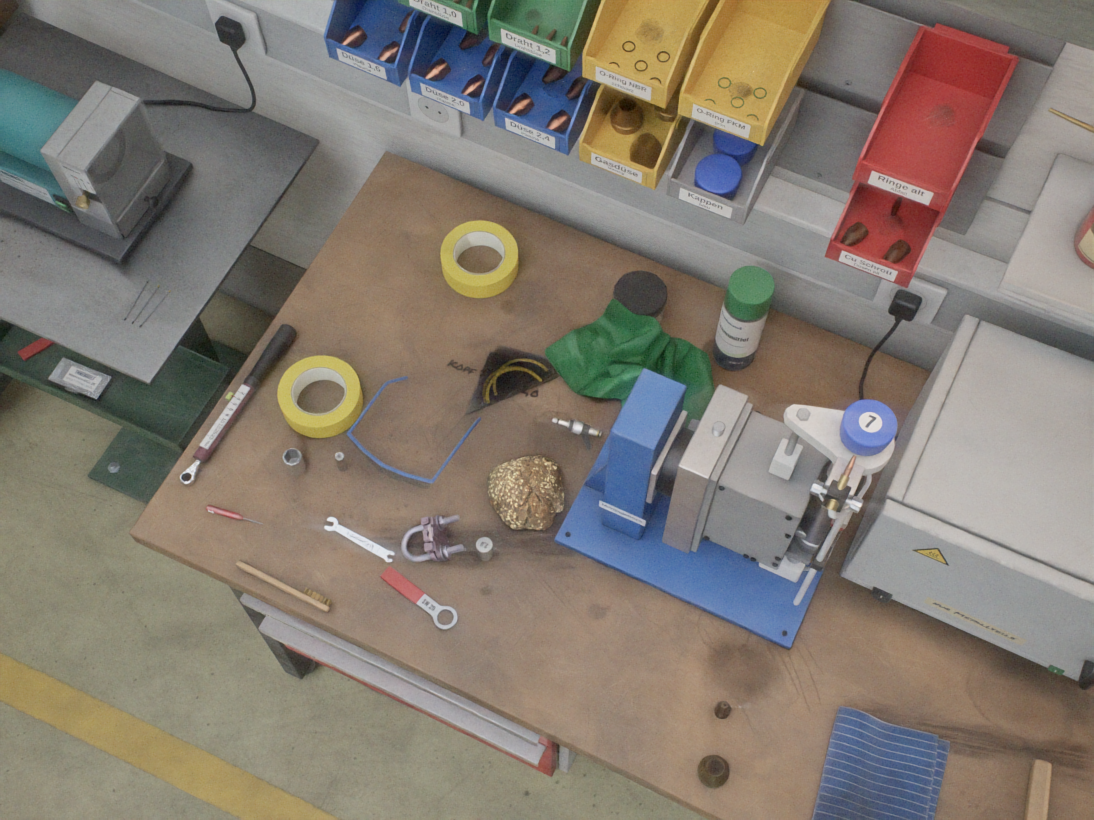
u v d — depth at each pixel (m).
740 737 1.863
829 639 1.922
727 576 1.947
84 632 2.851
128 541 2.935
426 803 2.706
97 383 2.447
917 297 1.873
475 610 1.937
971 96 1.581
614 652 1.912
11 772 2.734
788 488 1.658
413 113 2.062
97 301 2.089
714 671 1.901
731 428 1.674
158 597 2.882
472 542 1.980
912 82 1.591
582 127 1.761
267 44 2.106
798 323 2.137
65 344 2.058
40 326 2.070
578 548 1.964
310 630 2.081
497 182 2.240
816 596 1.948
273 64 2.252
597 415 2.068
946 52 1.547
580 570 1.962
